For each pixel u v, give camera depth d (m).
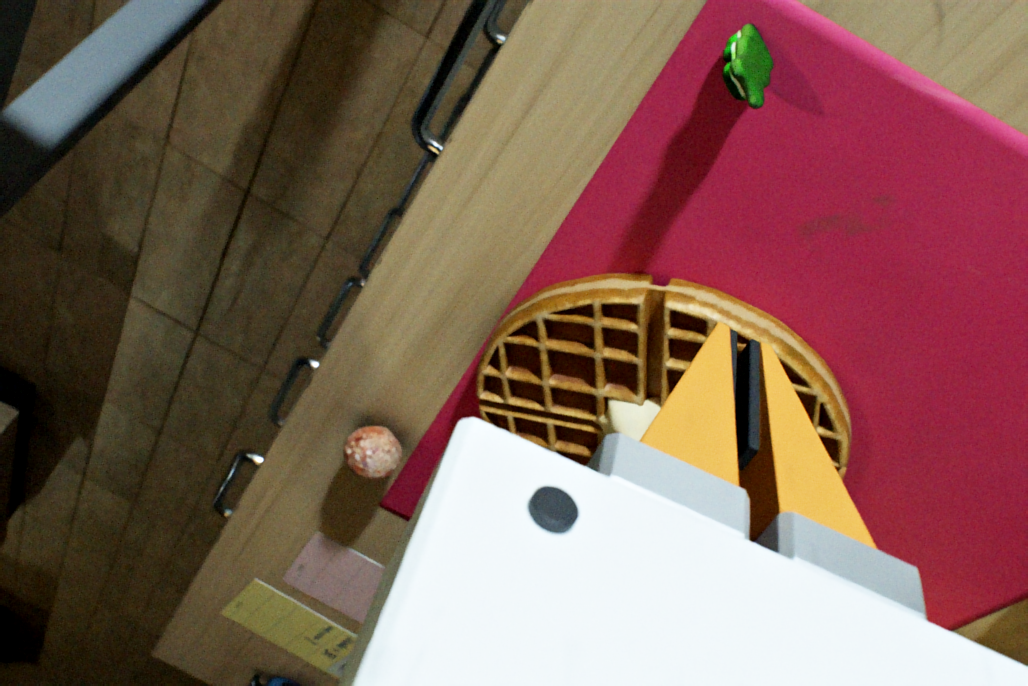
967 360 0.391
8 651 4.677
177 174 1.839
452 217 0.427
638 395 0.445
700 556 0.116
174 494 2.841
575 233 0.410
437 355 0.500
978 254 0.355
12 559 3.709
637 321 0.412
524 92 0.368
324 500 0.650
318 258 1.883
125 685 4.444
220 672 0.979
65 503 3.150
